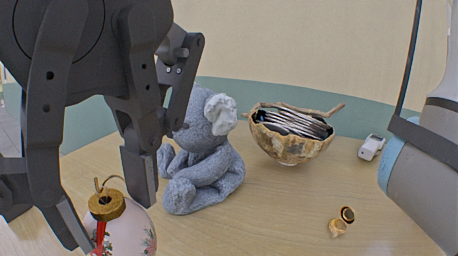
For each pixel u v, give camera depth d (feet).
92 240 0.219
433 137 0.261
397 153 0.371
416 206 0.284
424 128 0.290
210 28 2.429
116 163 1.273
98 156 1.331
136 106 0.227
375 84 1.938
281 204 0.999
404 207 0.337
